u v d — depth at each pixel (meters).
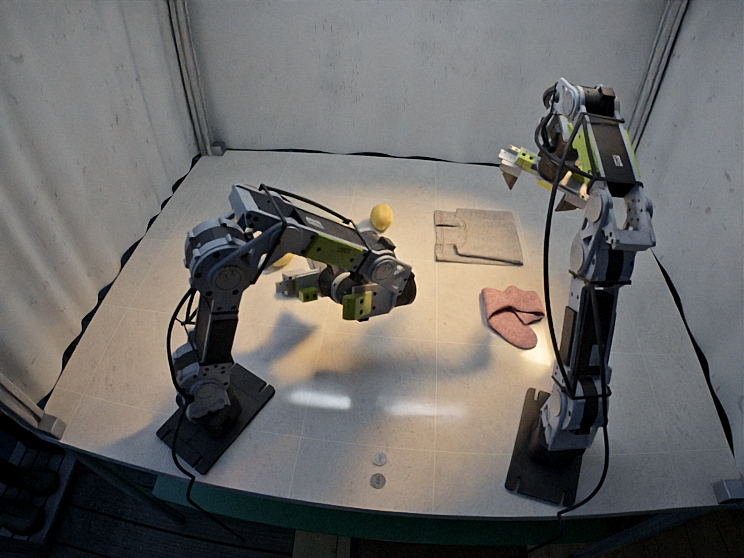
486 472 0.677
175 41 1.113
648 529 0.822
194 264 0.480
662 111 1.032
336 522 1.111
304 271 0.775
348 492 0.655
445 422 0.745
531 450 0.671
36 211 0.696
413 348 0.859
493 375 0.814
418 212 1.170
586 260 0.545
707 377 1.146
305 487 0.658
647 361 0.827
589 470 0.669
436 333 0.886
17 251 0.655
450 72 1.159
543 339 0.874
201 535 1.243
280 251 0.513
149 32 0.966
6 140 0.594
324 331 0.886
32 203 0.683
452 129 1.286
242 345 0.856
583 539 1.047
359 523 1.110
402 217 1.153
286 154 1.383
